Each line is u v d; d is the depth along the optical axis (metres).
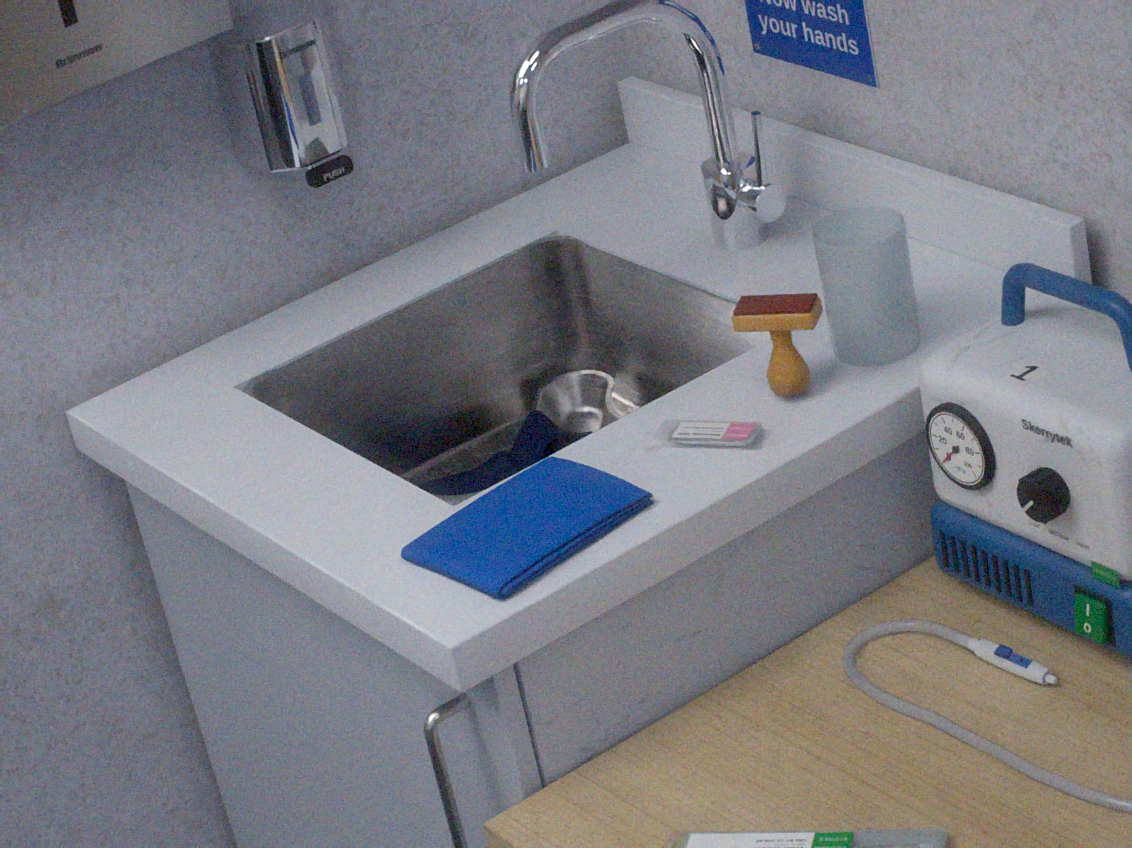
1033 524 1.972
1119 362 1.948
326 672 2.180
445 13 2.466
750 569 2.045
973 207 2.225
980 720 1.947
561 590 1.938
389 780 2.170
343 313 2.389
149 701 2.481
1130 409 1.889
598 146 2.606
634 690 2.011
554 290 2.465
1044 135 2.169
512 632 1.922
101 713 2.454
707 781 1.947
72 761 2.449
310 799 2.333
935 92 2.257
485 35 2.498
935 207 2.266
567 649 1.963
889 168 2.295
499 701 1.943
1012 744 1.915
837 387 2.111
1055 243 2.161
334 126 2.342
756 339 2.270
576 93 2.575
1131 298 2.166
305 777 2.320
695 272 2.331
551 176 2.584
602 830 1.920
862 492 2.091
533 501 2.018
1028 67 2.150
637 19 2.230
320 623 2.147
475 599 1.942
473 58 2.497
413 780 2.130
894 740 1.947
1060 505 1.920
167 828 2.530
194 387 2.319
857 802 1.892
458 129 2.509
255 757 2.399
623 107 2.581
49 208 2.289
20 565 2.365
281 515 2.099
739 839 1.866
